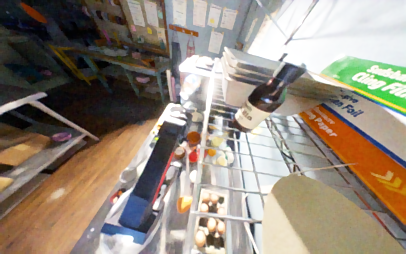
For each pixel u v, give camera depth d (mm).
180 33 1544
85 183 1056
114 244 330
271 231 86
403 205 116
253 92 124
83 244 349
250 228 430
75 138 1114
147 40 1721
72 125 1046
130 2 1381
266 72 153
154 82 1955
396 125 128
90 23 2370
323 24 311
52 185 996
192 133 760
